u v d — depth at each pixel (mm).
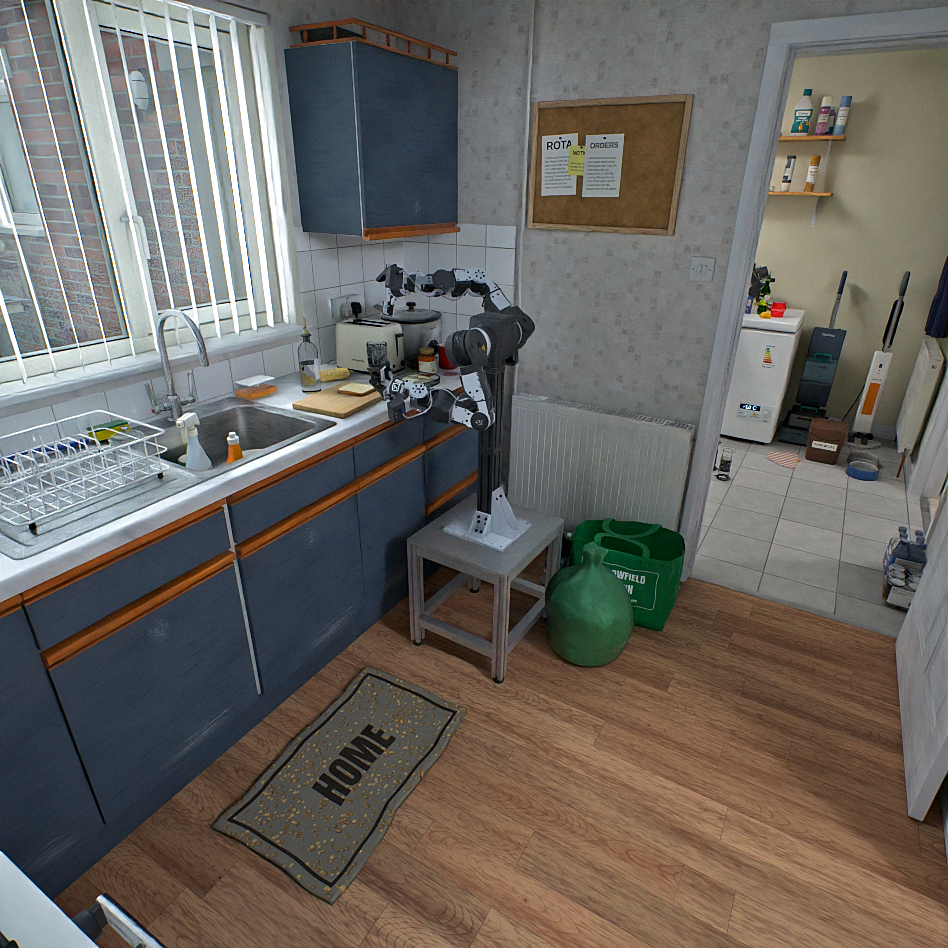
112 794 1528
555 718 2059
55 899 1518
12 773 1300
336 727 1996
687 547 2714
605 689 2182
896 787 1841
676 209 2234
